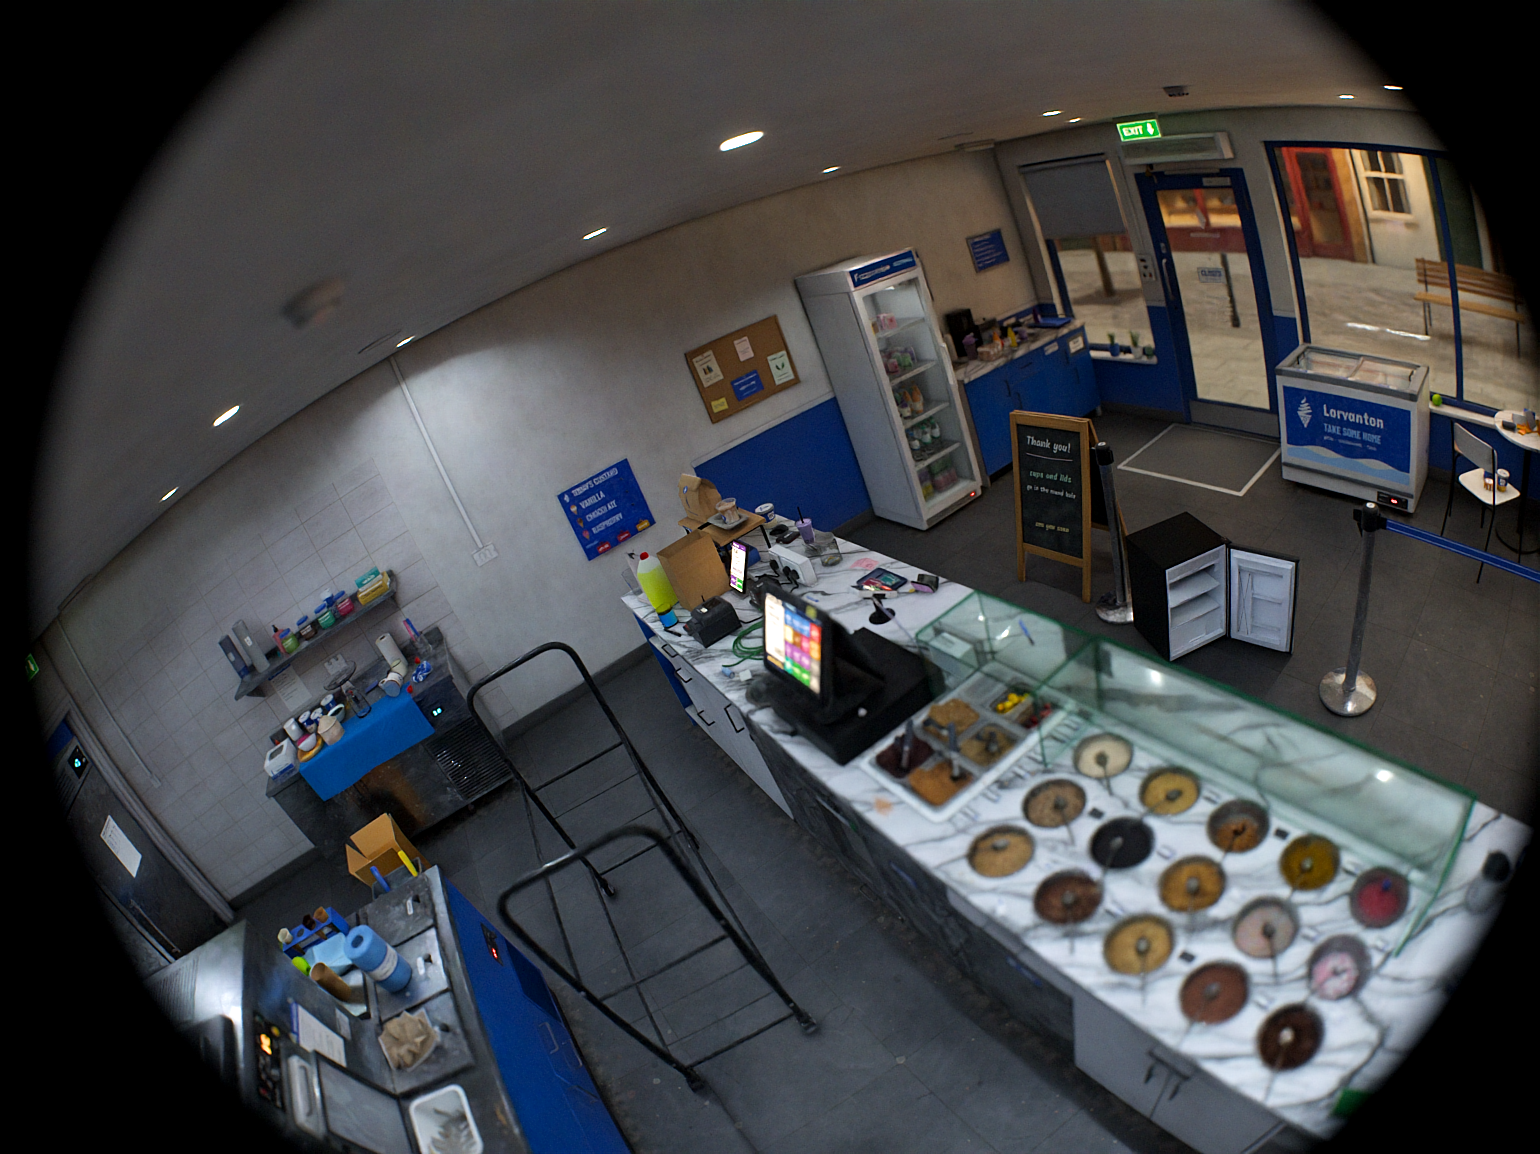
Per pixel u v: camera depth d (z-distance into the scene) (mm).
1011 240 5650
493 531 4175
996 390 5215
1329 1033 824
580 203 1461
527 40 383
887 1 560
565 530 4420
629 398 4411
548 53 432
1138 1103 1368
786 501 5193
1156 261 4663
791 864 2961
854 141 2240
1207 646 3156
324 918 1919
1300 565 3331
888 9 594
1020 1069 1794
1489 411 2722
